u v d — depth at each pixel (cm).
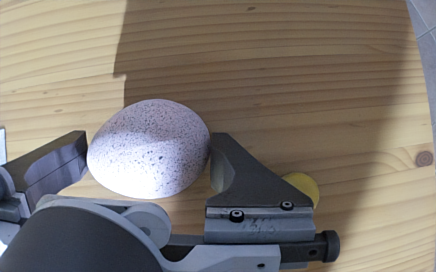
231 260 10.6
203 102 23.0
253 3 23.8
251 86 23.2
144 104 18.2
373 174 23.1
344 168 23.0
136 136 16.8
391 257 22.6
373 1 24.3
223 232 11.2
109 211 9.4
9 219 11.2
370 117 23.4
